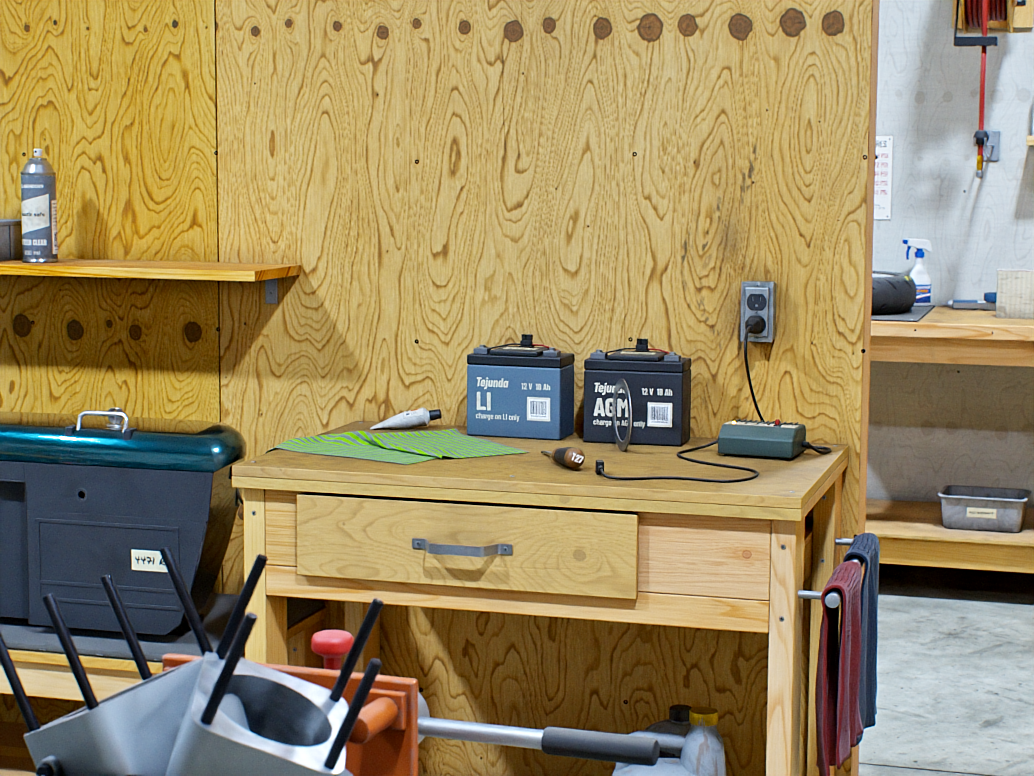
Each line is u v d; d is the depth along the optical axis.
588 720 3.634
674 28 3.442
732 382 3.484
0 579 3.532
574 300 3.550
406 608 3.713
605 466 3.184
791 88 3.396
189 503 3.371
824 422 3.445
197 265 3.644
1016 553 6.090
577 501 3.015
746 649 3.533
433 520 3.090
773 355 3.458
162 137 3.747
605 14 3.474
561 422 3.460
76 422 3.506
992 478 6.672
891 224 6.671
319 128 3.653
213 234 3.739
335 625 3.759
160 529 3.391
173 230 3.762
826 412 3.442
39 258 3.684
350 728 1.464
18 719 3.985
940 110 6.582
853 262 3.399
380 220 3.639
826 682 2.981
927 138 6.605
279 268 3.599
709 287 3.477
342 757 1.498
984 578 6.511
